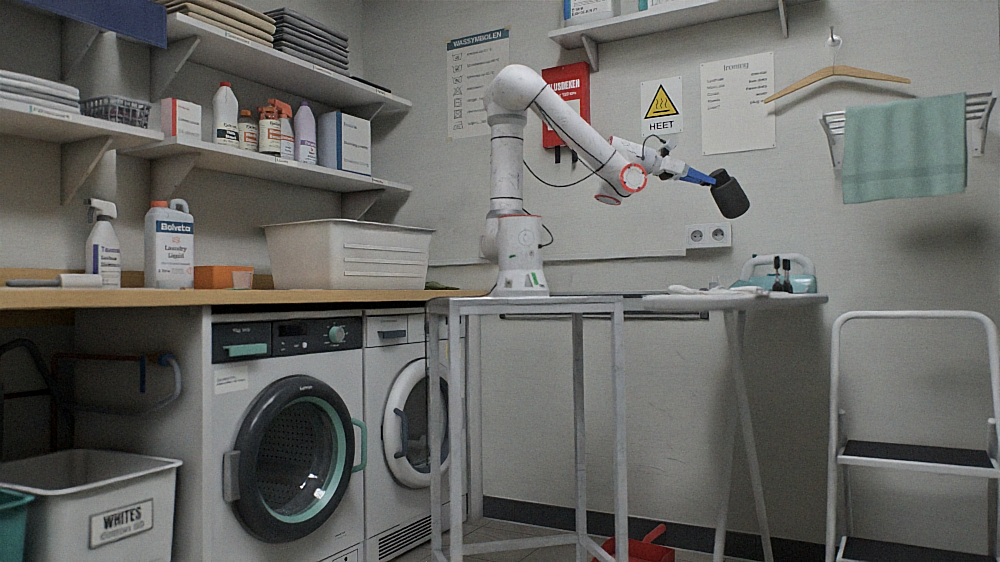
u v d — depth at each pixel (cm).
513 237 185.9
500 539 263.7
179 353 179.0
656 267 257.3
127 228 225.2
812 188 232.5
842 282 227.7
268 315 197.3
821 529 229.2
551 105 191.0
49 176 205.2
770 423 237.3
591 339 268.9
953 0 214.6
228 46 232.2
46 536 147.9
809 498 231.1
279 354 200.1
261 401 191.4
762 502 188.1
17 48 198.8
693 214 251.2
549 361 277.2
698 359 249.3
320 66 262.8
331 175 266.0
